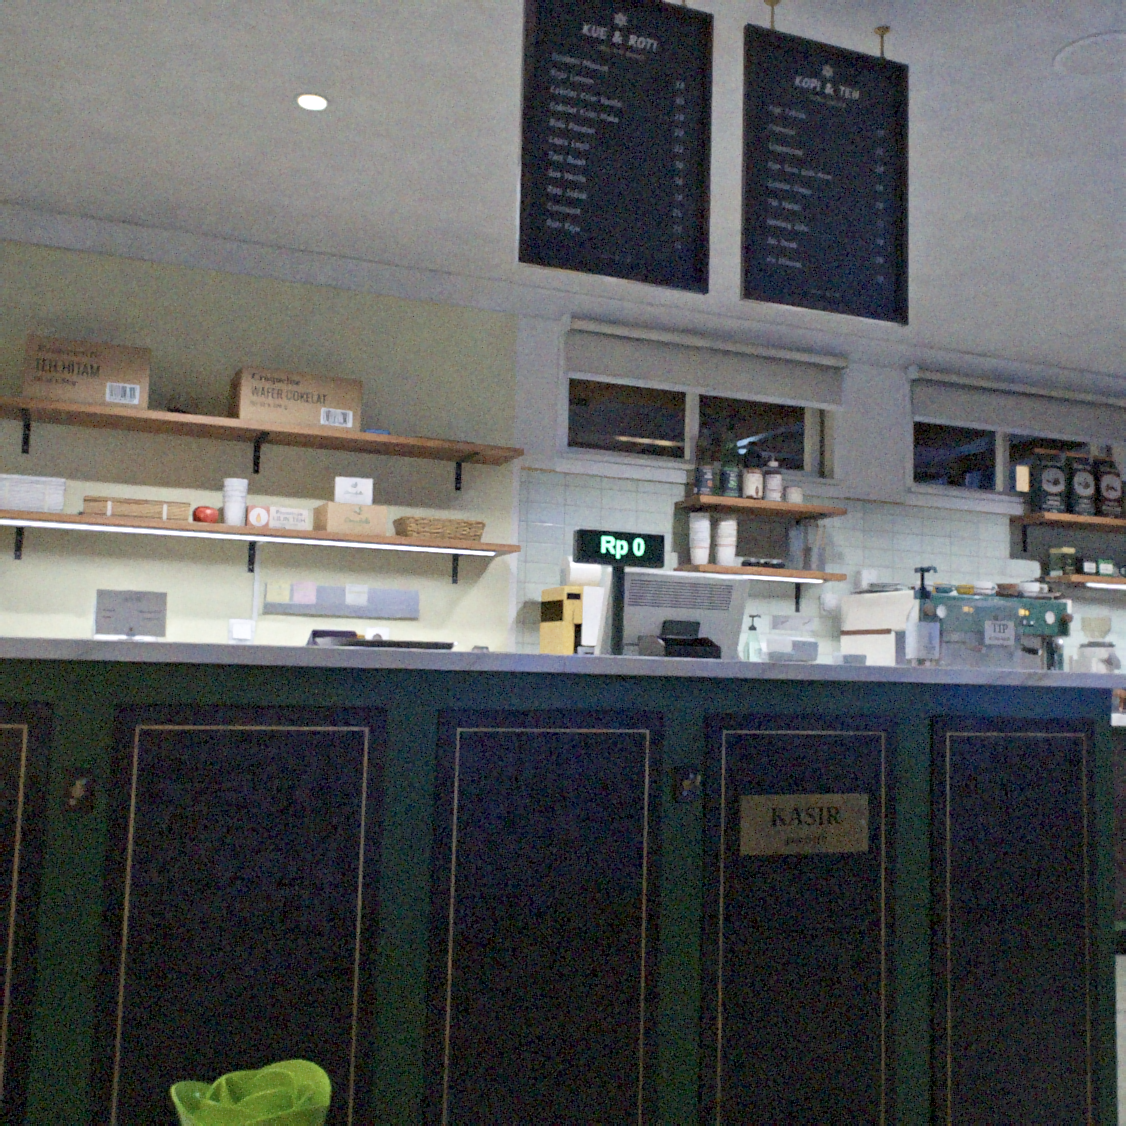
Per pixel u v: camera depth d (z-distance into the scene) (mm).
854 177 2601
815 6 2574
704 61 2471
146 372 3778
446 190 3614
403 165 3443
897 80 2662
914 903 2183
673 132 2440
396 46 2787
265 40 2776
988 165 3339
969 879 2226
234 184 3614
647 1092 1953
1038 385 5393
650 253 2398
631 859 1974
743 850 2049
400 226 3919
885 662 4648
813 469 5094
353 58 2847
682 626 2331
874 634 4720
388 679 1851
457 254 4167
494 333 4495
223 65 2898
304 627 4147
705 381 4783
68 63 2910
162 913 1698
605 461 4607
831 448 5038
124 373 3752
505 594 4432
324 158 3411
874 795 2162
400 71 2902
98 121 3218
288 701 1792
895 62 2650
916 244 3954
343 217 3854
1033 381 5440
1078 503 5316
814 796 2110
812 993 2082
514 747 1913
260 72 2927
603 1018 1935
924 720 2223
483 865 1879
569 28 2369
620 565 2226
